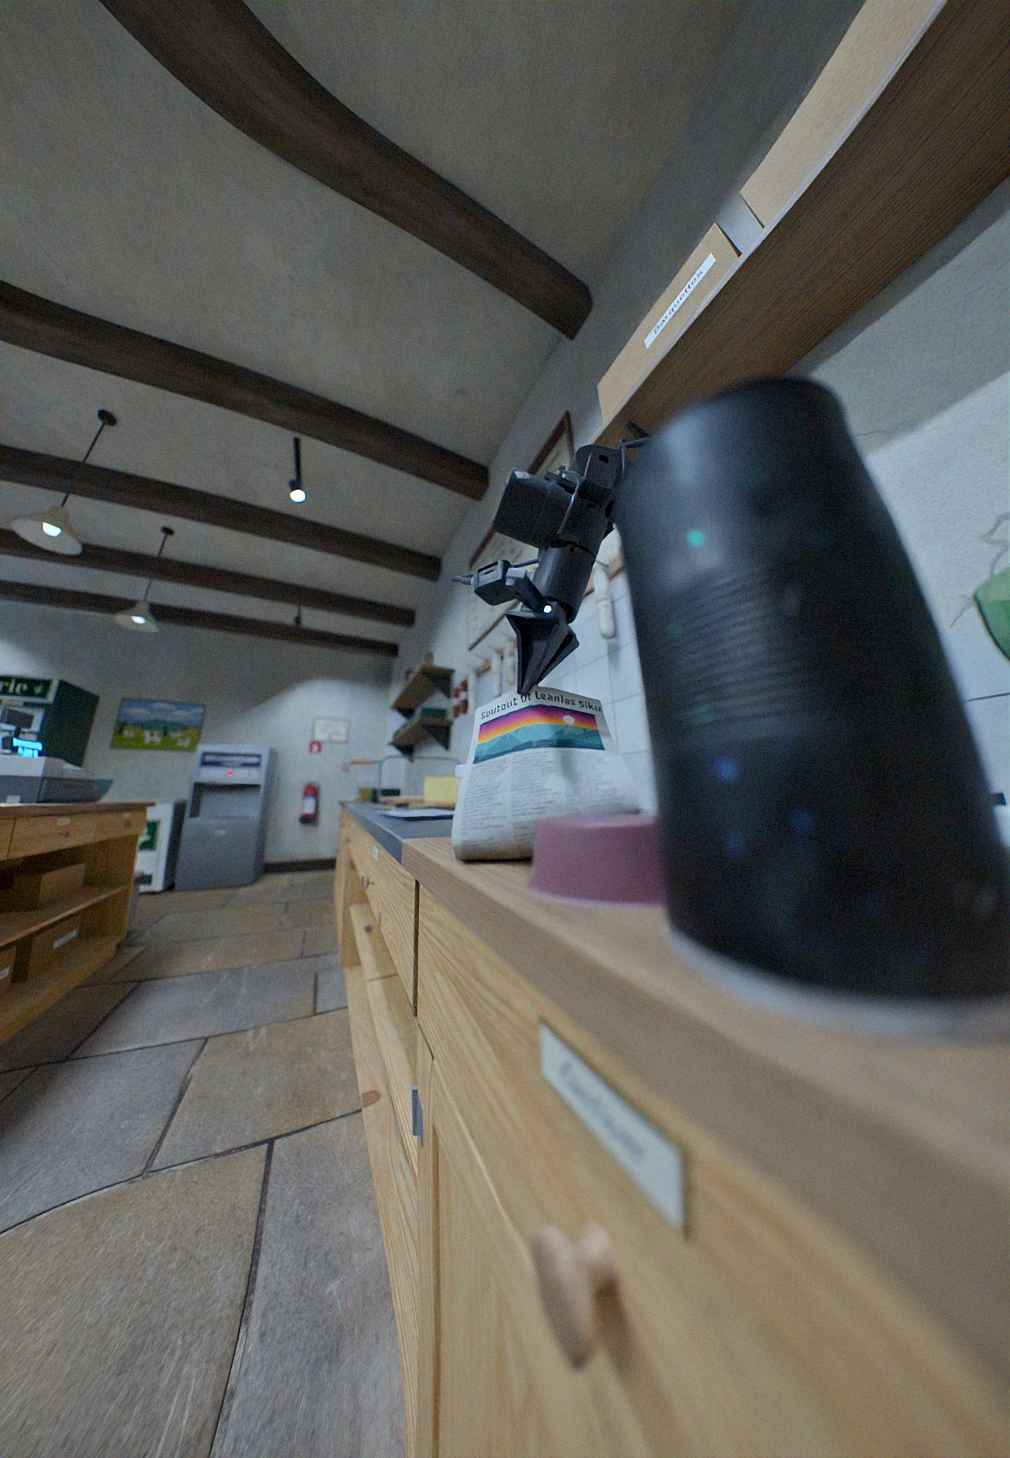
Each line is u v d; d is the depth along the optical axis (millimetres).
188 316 1198
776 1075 62
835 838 74
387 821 657
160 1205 586
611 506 371
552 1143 144
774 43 594
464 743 1920
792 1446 62
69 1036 1032
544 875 180
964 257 360
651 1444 85
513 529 322
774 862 81
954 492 378
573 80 733
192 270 1061
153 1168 657
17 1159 641
